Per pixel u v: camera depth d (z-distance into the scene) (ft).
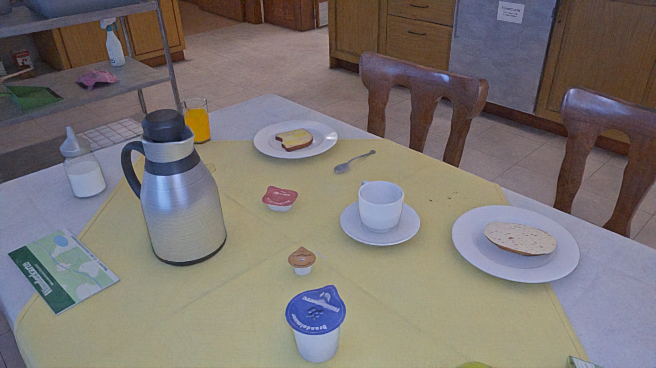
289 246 2.720
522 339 2.129
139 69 7.813
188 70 13.149
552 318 2.226
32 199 3.221
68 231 2.876
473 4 9.169
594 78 8.169
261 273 2.537
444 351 2.086
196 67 13.353
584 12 7.892
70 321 2.288
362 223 2.850
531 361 2.031
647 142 3.837
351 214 2.892
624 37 7.609
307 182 3.307
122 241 2.802
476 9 9.163
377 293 2.393
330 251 2.676
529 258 2.546
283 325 2.233
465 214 2.828
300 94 11.415
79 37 11.660
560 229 2.688
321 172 3.415
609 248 2.642
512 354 2.063
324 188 3.235
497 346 2.100
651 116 3.784
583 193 7.521
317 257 2.637
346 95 11.285
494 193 3.127
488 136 9.284
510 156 8.589
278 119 4.226
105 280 2.504
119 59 7.921
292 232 2.831
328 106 10.751
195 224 2.477
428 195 3.129
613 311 2.257
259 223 2.917
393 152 3.643
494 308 2.288
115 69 7.845
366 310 2.298
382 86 5.104
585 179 7.869
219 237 2.650
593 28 7.885
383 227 2.687
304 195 3.168
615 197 7.405
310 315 1.986
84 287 2.464
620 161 8.337
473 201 3.057
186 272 2.559
